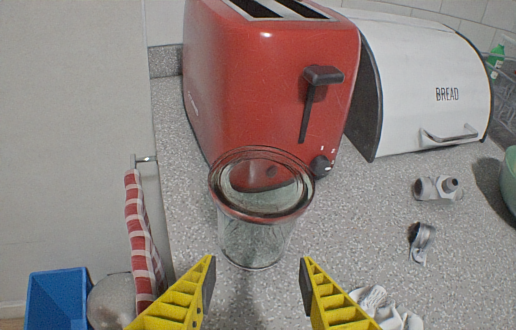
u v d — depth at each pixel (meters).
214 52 0.297
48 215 0.732
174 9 0.520
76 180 0.695
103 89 0.581
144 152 0.708
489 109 0.484
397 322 0.234
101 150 0.667
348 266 0.308
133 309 0.729
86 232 0.812
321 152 0.362
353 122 0.459
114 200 0.770
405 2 0.634
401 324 0.231
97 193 0.739
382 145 0.430
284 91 0.291
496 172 0.454
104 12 0.489
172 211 0.345
